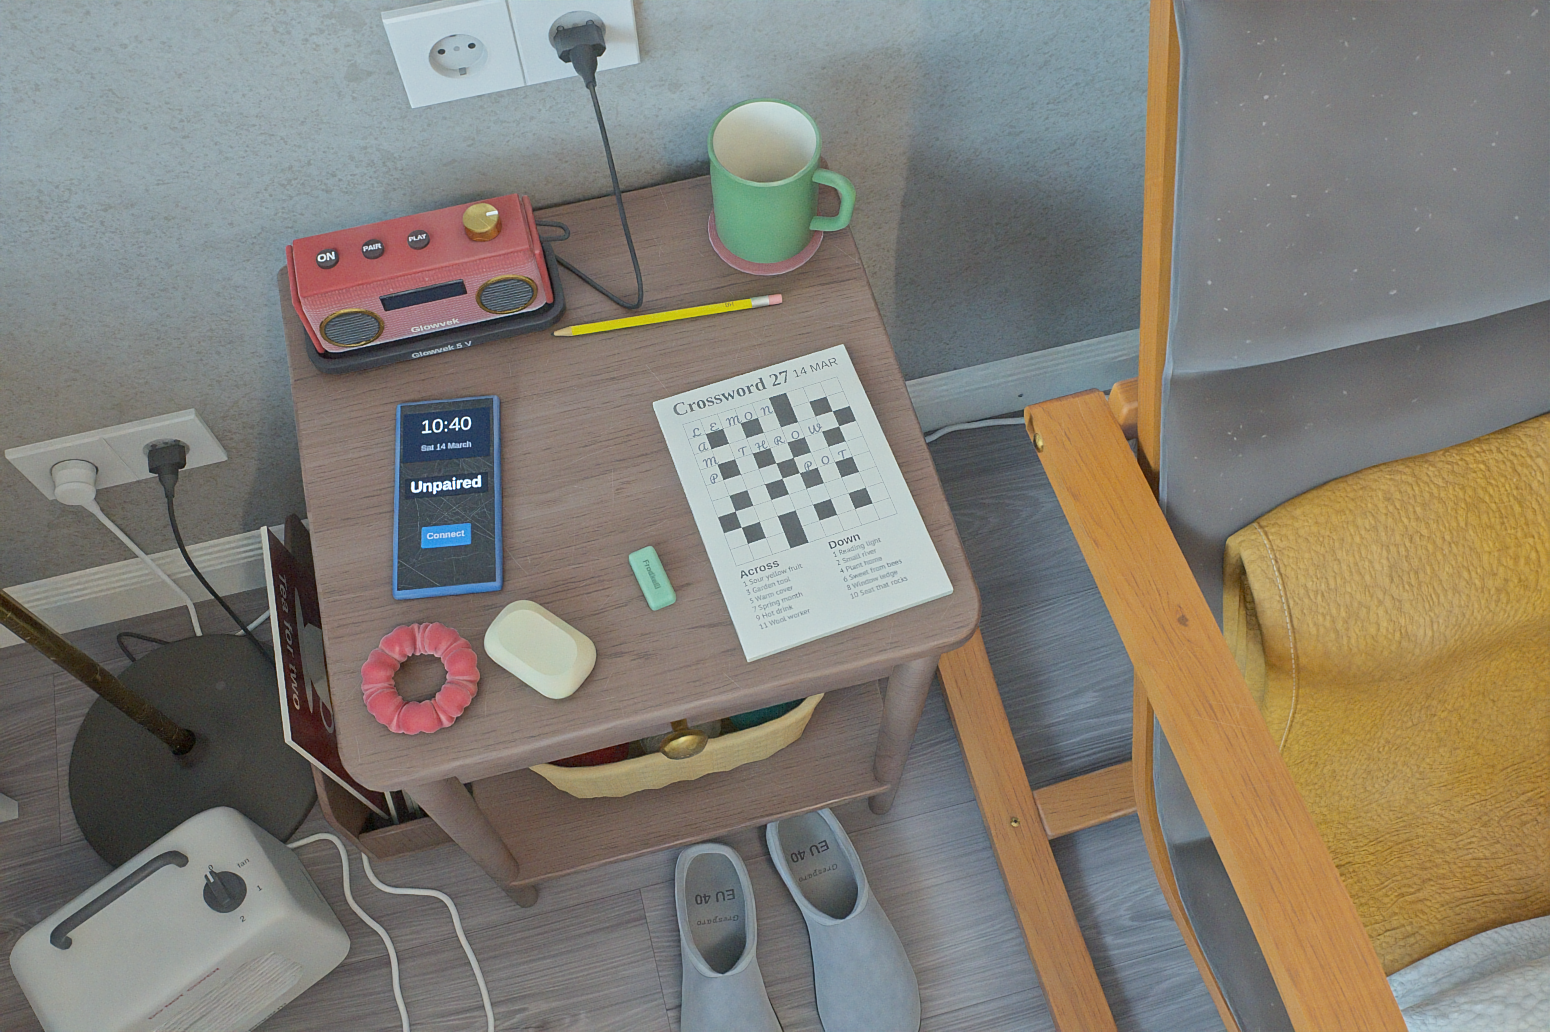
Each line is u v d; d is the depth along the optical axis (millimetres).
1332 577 877
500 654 920
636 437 1013
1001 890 1415
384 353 1025
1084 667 1519
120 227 1045
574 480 998
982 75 1145
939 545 975
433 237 988
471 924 1401
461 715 922
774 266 1072
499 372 1037
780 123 1037
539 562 970
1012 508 1602
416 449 997
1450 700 989
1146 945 1391
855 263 1079
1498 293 810
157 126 970
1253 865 794
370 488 995
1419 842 1017
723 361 1041
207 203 1047
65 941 1155
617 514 986
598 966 1383
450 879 1420
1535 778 1033
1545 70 723
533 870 1300
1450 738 1007
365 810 1384
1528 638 966
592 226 1095
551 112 1057
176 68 931
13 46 882
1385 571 877
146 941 1168
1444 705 990
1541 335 880
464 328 1043
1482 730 1011
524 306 1031
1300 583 878
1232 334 808
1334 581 877
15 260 1046
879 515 978
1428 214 766
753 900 1362
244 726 1462
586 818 1321
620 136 1099
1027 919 1377
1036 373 1592
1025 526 1592
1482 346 876
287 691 1189
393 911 1406
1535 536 886
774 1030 1313
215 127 984
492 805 1326
